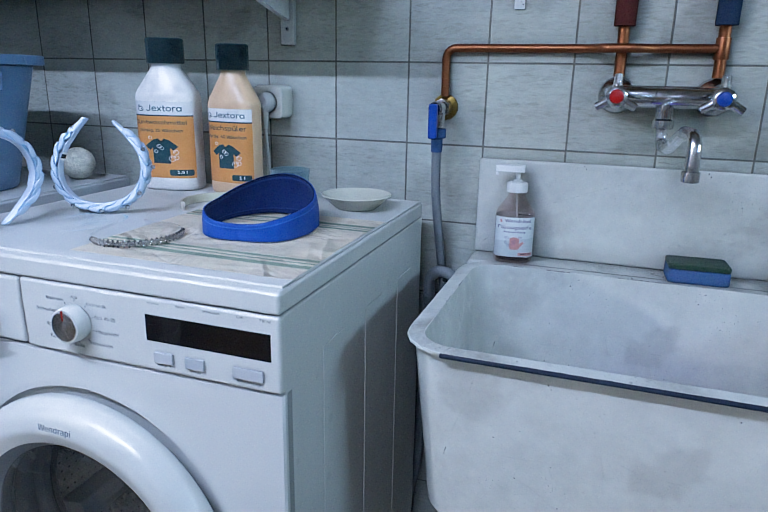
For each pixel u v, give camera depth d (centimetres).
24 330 82.5
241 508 77.9
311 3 121.5
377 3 117.2
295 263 77.0
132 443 76.9
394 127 122.3
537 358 113.9
